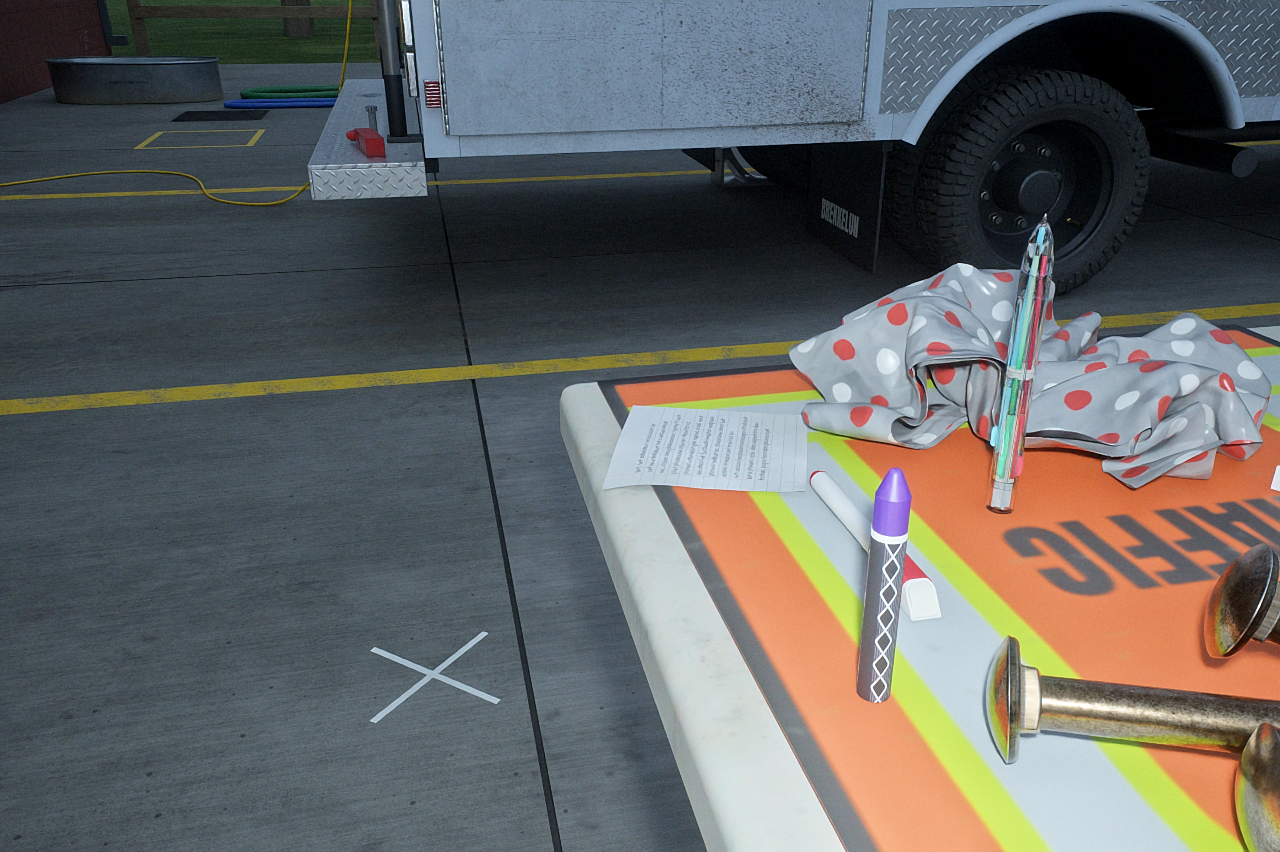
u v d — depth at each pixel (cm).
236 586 181.9
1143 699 33.2
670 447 58.0
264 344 298.9
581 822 131.3
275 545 194.7
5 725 149.5
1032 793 33.8
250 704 152.9
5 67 823.6
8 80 826.7
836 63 279.5
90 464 227.0
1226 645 34.2
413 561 189.1
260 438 239.1
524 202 479.8
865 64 281.2
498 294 344.3
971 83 328.5
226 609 175.4
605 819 131.8
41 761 142.7
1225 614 34.4
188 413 252.7
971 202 313.4
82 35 1026.3
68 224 437.4
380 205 474.0
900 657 40.4
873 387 59.0
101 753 143.9
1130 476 52.2
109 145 628.9
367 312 326.6
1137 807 33.3
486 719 149.3
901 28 280.9
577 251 396.4
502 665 160.7
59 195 491.9
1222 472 55.0
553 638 167.1
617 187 511.9
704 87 274.7
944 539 48.7
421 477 220.3
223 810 133.9
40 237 416.4
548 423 246.2
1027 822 32.7
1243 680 39.2
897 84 286.7
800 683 38.9
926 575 43.3
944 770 34.8
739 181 516.1
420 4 254.0
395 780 138.3
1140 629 42.1
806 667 39.8
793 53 276.1
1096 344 64.6
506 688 155.6
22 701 154.3
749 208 465.7
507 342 300.0
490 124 267.0
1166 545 48.2
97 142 639.0
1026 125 308.7
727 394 65.4
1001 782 34.3
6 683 158.2
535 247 402.3
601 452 58.3
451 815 132.6
